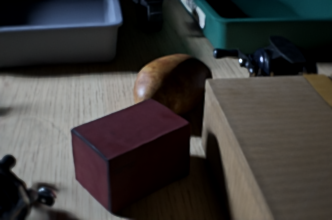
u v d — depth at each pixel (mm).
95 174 309
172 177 340
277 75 459
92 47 518
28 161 362
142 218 310
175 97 398
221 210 319
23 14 688
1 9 711
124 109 341
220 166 324
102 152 292
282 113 313
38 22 655
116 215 311
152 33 632
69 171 353
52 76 502
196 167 363
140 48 581
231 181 296
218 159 329
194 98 417
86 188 329
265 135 287
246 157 266
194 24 672
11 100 450
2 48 498
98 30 507
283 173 252
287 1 780
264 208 232
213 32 571
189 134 332
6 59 507
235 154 284
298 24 553
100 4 741
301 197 234
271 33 553
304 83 357
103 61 533
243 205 270
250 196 256
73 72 512
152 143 308
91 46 517
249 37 550
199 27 643
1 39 491
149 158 313
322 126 299
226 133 304
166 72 402
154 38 615
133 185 313
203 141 379
